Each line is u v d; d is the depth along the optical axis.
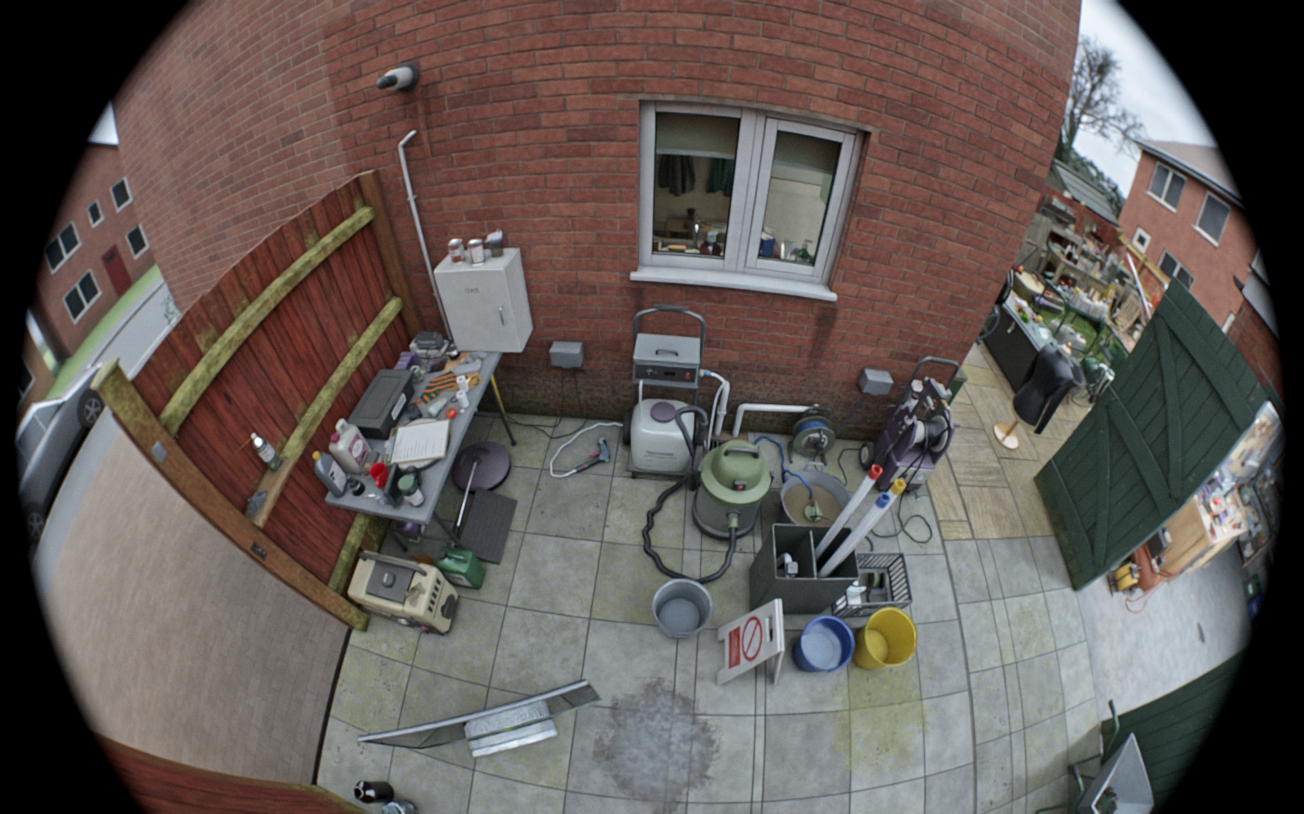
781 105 1.399
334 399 1.756
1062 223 6.219
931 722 1.642
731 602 2.166
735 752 1.651
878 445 2.611
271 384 1.364
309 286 1.504
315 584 1.548
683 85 1.382
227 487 1.125
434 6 1.040
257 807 0.647
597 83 1.391
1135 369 1.559
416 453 1.784
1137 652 1.530
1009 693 1.653
